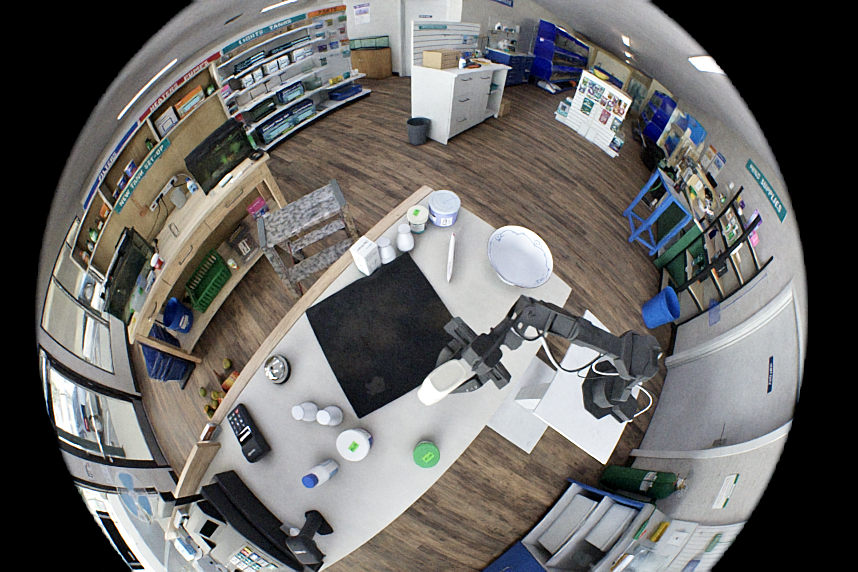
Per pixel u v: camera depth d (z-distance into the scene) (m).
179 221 0.922
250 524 0.377
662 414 1.245
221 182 0.961
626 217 2.051
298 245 1.484
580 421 0.689
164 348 1.044
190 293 1.477
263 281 1.723
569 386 0.730
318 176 2.078
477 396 0.639
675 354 1.397
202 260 1.531
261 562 0.287
